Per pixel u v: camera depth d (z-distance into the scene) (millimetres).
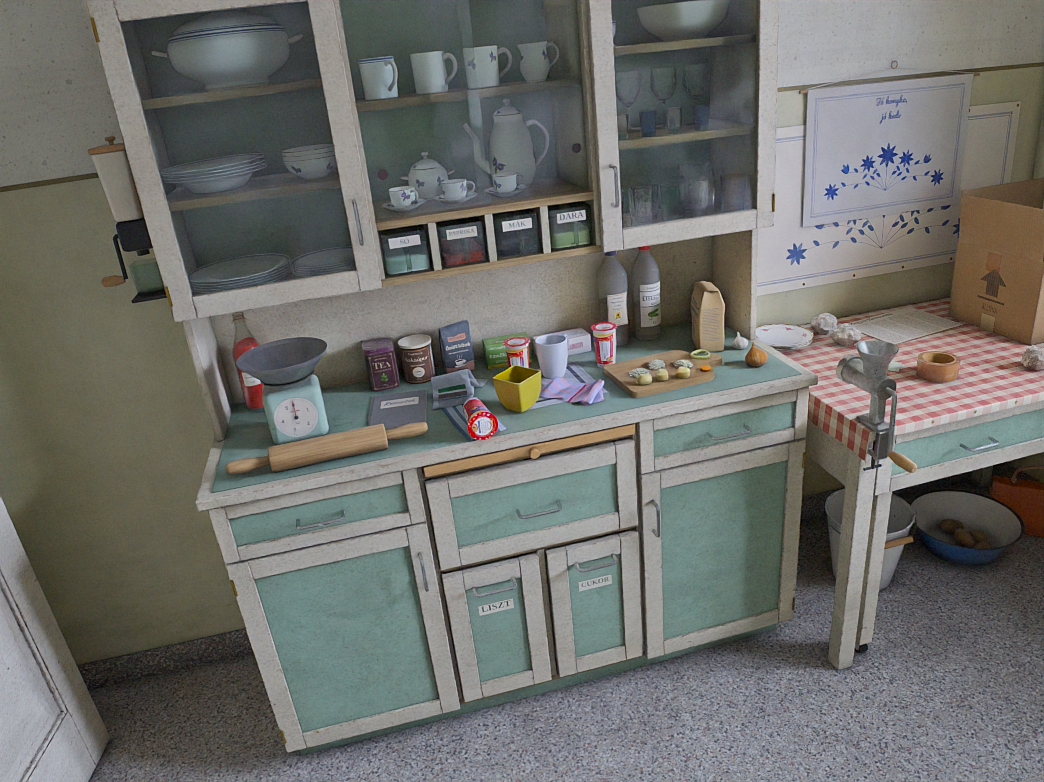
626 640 2050
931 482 2846
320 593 1766
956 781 1740
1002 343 2136
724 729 1956
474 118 1936
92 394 1973
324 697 1883
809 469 2677
